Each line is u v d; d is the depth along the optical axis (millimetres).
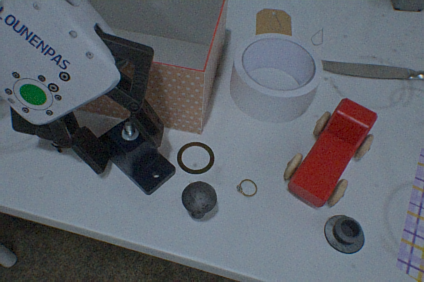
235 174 386
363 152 384
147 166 373
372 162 404
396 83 471
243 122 423
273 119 419
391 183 391
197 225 353
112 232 344
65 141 340
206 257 337
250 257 339
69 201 359
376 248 351
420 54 503
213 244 344
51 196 360
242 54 418
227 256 338
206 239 346
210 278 1065
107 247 1096
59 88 294
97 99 393
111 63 287
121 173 379
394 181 392
